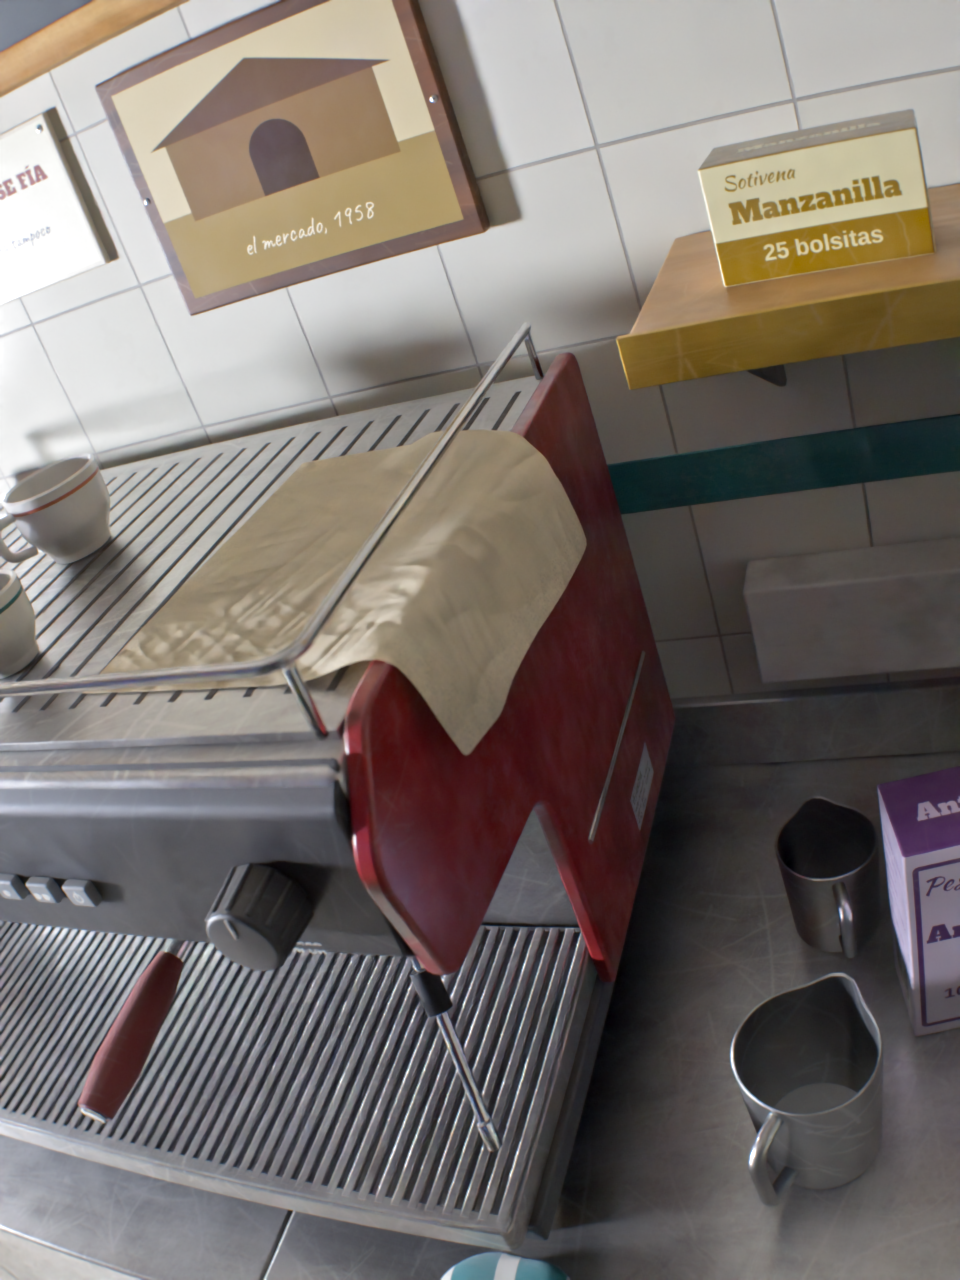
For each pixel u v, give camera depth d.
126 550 0.774
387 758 0.478
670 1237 0.652
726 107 0.699
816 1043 0.690
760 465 0.851
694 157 0.727
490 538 0.591
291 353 0.924
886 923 0.812
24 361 1.018
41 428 1.064
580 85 0.720
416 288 0.853
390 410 0.846
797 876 0.768
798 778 0.986
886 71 0.651
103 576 0.744
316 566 0.632
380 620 0.531
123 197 0.878
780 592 0.856
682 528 0.911
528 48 0.714
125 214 0.888
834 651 0.873
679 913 0.896
